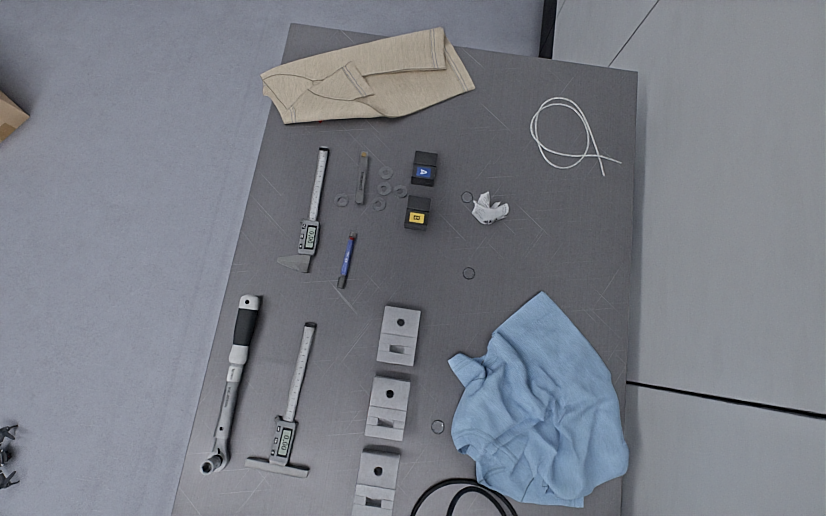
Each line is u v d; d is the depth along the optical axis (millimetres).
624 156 732
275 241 690
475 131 737
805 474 403
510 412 613
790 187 467
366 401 640
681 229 648
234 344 634
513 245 695
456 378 649
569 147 734
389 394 643
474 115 744
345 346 657
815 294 420
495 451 605
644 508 636
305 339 651
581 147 734
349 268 683
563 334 661
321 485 615
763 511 441
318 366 650
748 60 560
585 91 757
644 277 731
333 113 717
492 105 749
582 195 715
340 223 699
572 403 619
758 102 532
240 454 622
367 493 591
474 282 681
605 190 718
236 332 635
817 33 462
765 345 468
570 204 712
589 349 646
